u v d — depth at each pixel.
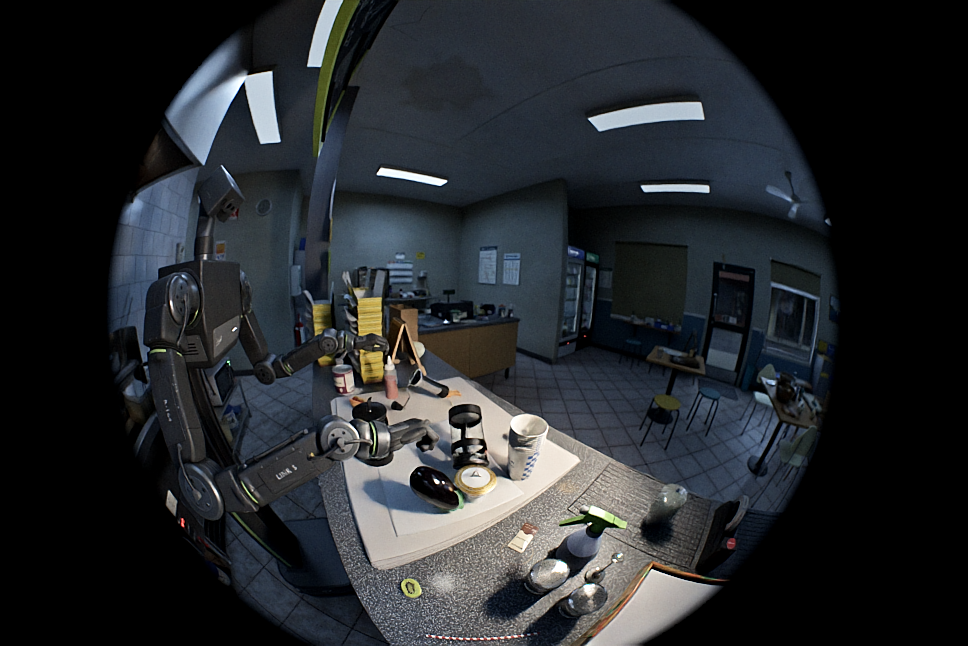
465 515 0.423
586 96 1.240
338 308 1.428
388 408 0.881
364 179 3.421
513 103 1.566
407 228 4.868
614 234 4.147
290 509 0.779
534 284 3.958
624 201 3.622
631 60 0.608
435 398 1.001
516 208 4.114
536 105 1.547
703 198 2.180
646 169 2.183
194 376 0.274
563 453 0.646
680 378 2.822
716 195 1.857
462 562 0.290
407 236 4.906
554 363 3.801
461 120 1.919
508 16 0.524
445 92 1.432
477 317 2.992
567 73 1.015
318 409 0.785
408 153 2.657
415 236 5.019
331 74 0.295
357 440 0.282
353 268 4.323
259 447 1.177
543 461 0.617
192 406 0.137
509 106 1.622
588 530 0.256
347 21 0.121
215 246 1.672
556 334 3.674
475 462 0.517
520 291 4.239
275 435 1.412
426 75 1.175
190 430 0.105
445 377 1.241
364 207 4.196
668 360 1.794
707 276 2.619
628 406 2.298
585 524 0.363
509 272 4.409
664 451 1.401
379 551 0.282
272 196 2.120
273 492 0.170
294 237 2.871
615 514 0.367
